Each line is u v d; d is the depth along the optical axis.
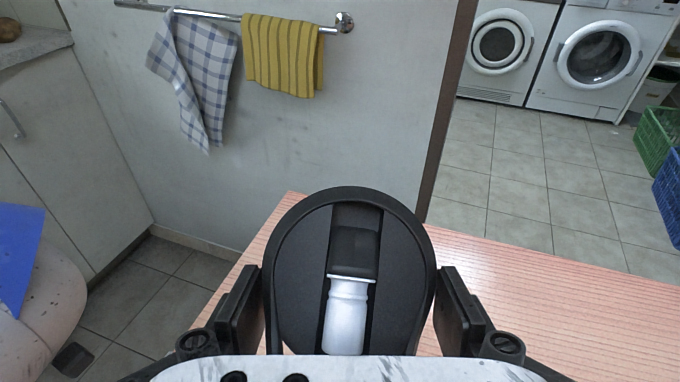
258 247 0.574
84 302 0.177
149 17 0.896
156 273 1.471
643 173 2.057
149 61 0.784
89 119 1.166
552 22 2.237
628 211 1.807
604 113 2.455
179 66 0.808
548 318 0.487
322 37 0.719
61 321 0.159
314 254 0.141
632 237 1.671
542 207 1.819
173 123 1.115
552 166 2.094
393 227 0.144
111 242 1.366
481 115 2.554
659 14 2.036
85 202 1.224
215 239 1.472
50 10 0.988
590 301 0.508
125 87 1.090
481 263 0.557
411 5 0.668
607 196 1.897
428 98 0.770
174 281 1.443
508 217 1.760
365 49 0.752
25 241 0.146
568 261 0.563
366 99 0.824
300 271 0.141
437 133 0.806
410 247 0.144
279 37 0.712
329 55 0.789
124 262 1.511
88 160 1.197
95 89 1.147
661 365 0.440
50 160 1.081
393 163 0.910
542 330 0.473
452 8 0.647
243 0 0.780
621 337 0.467
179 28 0.804
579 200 1.866
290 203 0.655
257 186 1.161
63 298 0.159
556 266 0.555
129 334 1.269
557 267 0.553
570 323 0.481
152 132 1.180
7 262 0.138
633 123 2.450
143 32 0.933
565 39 2.269
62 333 0.162
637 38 2.101
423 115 0.798
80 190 1.196
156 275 1.463
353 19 0.722
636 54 2.147
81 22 0.988
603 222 1.744
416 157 0.874
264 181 1.133
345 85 0.821
